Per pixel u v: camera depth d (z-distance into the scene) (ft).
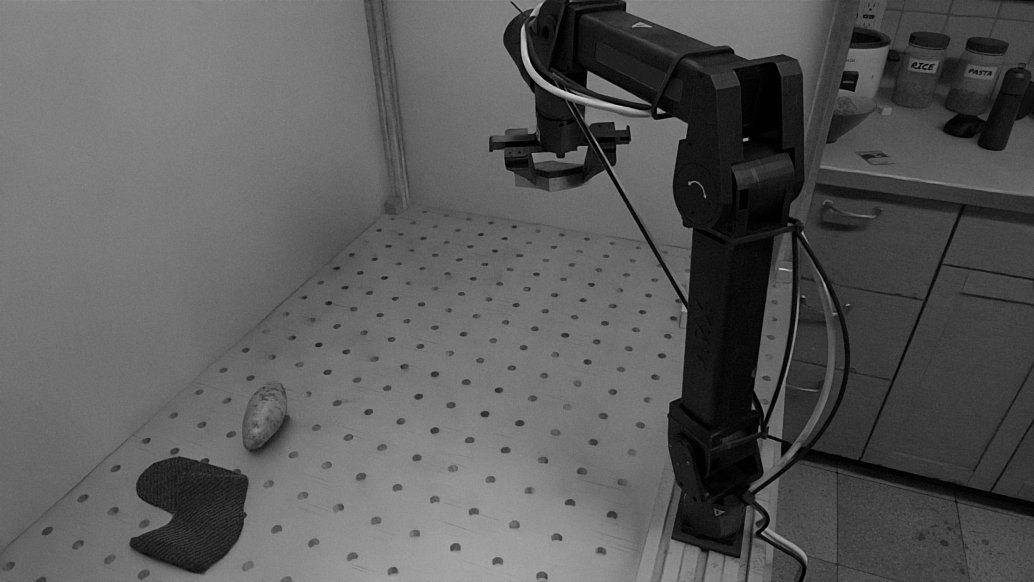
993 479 5.224
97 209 2.467
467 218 4.427
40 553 2.337
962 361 4.811
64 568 2.287
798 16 3.135
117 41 2.406
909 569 5.118
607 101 1.850
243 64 3.024
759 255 1.717
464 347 3.289
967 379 4.872
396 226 4.343
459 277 3.819
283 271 3.592
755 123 1.647
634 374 3.100
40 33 2.136
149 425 2.871
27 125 2.158
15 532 2.379
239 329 3.347
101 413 2.652
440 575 2.259
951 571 5.089
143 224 2.678
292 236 3.608
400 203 4.482
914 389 5.053
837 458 6.030
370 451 2.733
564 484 2.576
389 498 2.533
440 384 3.067
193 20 2.710
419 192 4.536
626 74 1.838
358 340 3.349
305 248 3.739
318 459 2.700
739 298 1.751
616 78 1.880
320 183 3.754
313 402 2.980
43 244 2.291
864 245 4.592
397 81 4.121
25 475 2.381
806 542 5.352
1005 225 4.173
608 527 2.408
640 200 3.973
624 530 2.396
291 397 3.009
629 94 3.643
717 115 1.487
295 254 3.663
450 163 4.315
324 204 3.828
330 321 3.487
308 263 3.792
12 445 2.313
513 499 2.521
